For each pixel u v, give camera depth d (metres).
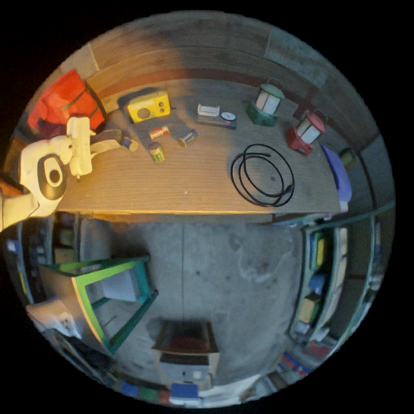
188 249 1.043
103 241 1.039
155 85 0.353
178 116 0.385
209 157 0.338
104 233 1.058
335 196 0.322
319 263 0.783
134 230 1.074
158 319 0.866
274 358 0.570
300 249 1.026
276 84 0.278
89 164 0.292
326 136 0.440
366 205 0.319
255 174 0.328
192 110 0.395
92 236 1.045
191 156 0.338
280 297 0.907
